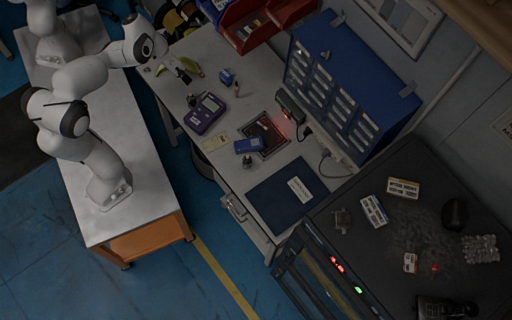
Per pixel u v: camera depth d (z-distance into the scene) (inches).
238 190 74.98
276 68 82.83
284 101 73.79
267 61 83.24
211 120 77.34
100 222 78.71
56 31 78.92
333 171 76.71
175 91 80.51
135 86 120.28
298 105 73.58
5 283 102.74
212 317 102.04
